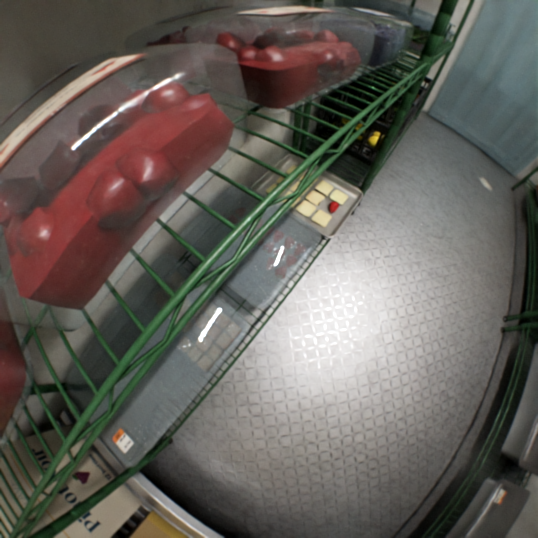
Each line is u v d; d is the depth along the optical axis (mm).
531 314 526
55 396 393
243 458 536
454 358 636
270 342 683
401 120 425
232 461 530
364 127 190
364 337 684
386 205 887
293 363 657
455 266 777
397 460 510
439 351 651
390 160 1004
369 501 453
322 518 436
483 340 652
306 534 407
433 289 742
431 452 507
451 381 604
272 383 634
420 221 859
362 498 461
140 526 237
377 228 841
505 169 1082
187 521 309
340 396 613
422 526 369
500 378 582
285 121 643
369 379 630
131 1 123
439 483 446
